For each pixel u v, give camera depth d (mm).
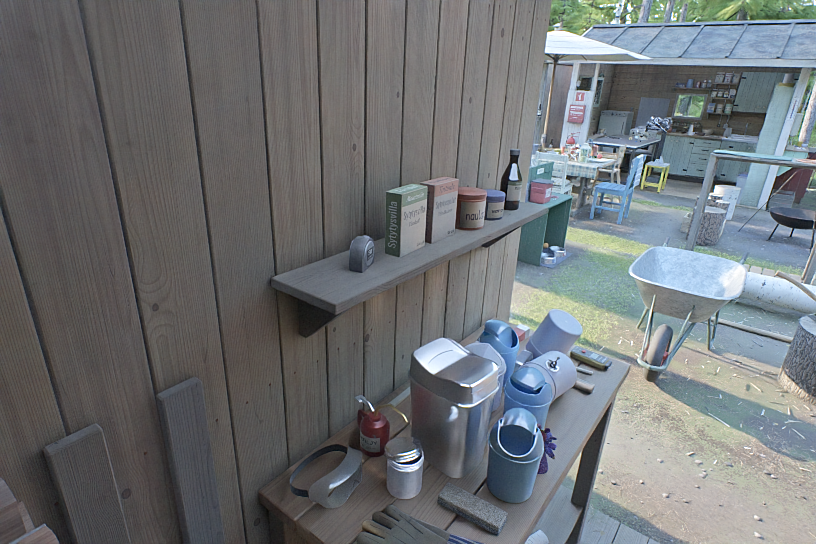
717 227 5694
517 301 4126
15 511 588
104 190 700
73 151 657
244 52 816
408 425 1351
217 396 961
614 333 3664
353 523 1047
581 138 8925
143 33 687
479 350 1414
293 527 1062
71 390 736
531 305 4063
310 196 1019
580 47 5809
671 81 9721
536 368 1398
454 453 1143
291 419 1156
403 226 1098
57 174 649
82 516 773
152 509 909
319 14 917
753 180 7661
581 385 1518
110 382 781
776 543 2023
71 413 745
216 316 910
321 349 1176
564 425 1371
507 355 1473
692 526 2084
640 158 6289
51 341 696
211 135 808
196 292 863
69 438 738
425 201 1154
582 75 8913
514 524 1060
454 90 1339
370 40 1039
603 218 6754
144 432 853
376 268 1054
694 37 7845
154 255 784
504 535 1034
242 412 1025
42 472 734
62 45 617
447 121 1351
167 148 756
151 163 743
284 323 1055
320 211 1053
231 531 1093
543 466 1197
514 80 1600
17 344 664
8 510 579
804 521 2131
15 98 594
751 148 8762
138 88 701
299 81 921
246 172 880
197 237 836
